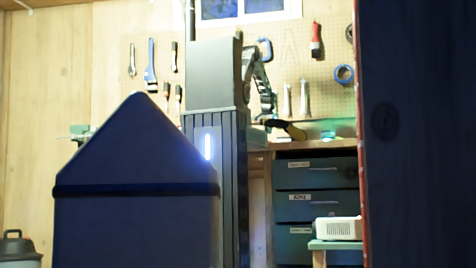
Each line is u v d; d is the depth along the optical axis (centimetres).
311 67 337.6
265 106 310.5
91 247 129.0
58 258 128.6
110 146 132.6
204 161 133.3
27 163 377.8
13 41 393.6
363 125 95.4
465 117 90.2
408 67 94.2
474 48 91.2
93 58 377.1
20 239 337.6
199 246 129.7
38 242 367.7
